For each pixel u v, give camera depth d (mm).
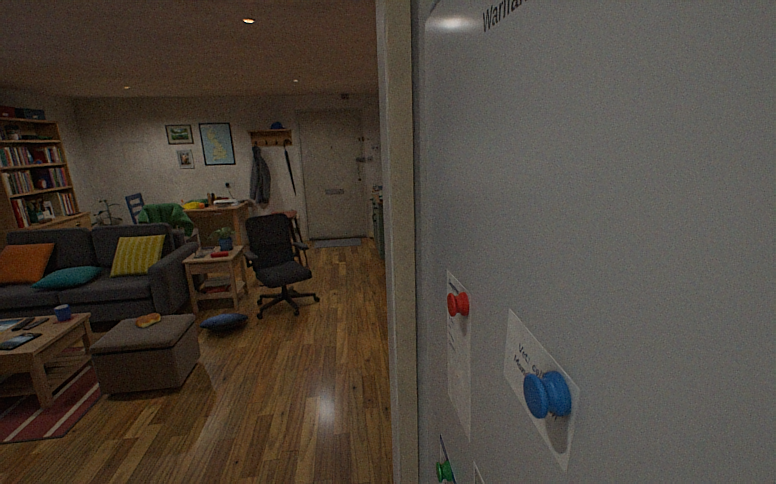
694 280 130
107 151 5585
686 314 134
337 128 5913
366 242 6085
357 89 5339
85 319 2754
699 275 128
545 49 213
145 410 2365
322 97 5771
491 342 327
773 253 105
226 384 2595
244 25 2296
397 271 706
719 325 122
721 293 120
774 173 103
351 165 6085
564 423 217
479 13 307
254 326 3407
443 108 432
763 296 108
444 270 475
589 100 178
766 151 105
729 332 119
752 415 113
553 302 222
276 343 3106
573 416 208
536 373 247
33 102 4695
